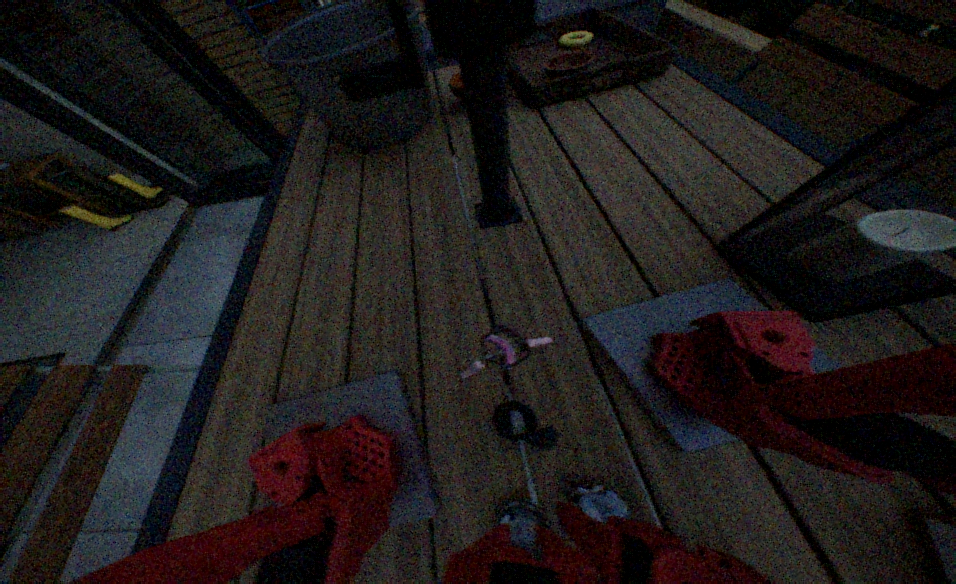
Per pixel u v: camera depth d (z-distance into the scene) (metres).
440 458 0.262
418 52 0.473
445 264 0.383
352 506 0.165
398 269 0.394
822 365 0.230
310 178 0.570
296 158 0.627
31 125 1.737
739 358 0.197
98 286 1.714
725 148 0.395
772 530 0.198
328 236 0.463
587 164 0.432
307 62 0.404
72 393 0.445
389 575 0.225
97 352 1.413
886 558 0.182
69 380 0.449
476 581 0.111
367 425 0.271
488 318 0.328
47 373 0.446
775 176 0.354
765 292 0.283
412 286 0.375
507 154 0.304
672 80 0.505
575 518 0.158
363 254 0.424
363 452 0.248
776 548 0.193
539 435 0.223
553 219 0.388
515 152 0.483
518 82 0.552
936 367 0.094
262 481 0.206
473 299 0.345
